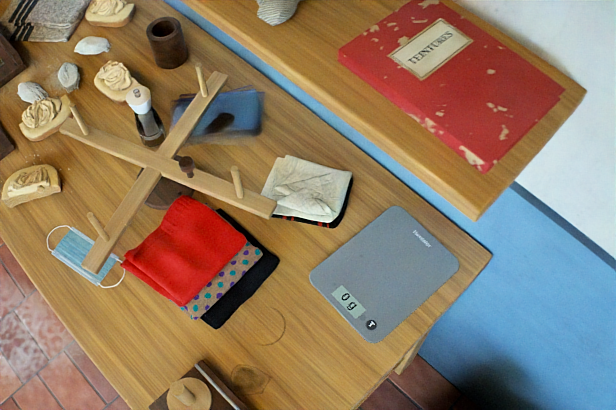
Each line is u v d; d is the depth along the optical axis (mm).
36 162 1154
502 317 1173
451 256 1016
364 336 949
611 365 963
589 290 883
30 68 1289
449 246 1045
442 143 599
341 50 638
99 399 1666
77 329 978
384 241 1033
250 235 1050
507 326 1182
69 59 1296
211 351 959
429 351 1640
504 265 1039
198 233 1026
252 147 1159
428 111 594
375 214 1080
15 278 1865
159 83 1248
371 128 611
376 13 695
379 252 1023
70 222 1083
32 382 1687
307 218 1063
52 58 1301
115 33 1332
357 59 631
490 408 1577
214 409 891
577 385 1107
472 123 586
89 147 1169
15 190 1065
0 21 1364
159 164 1055
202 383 903
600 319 907
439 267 1007
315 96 653
